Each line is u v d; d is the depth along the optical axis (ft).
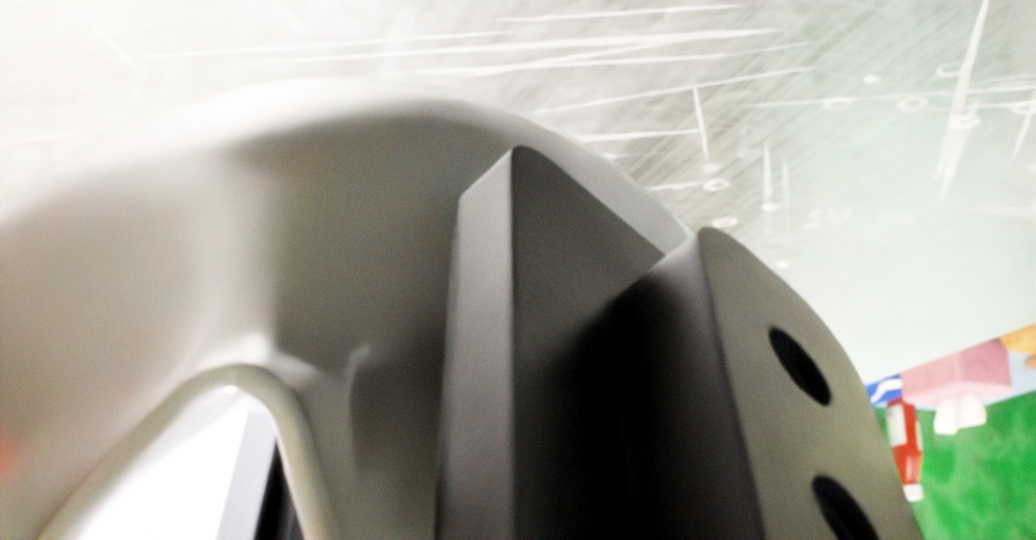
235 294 0.270
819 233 1.041
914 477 7.154
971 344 1.413
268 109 0.339
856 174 0.918
